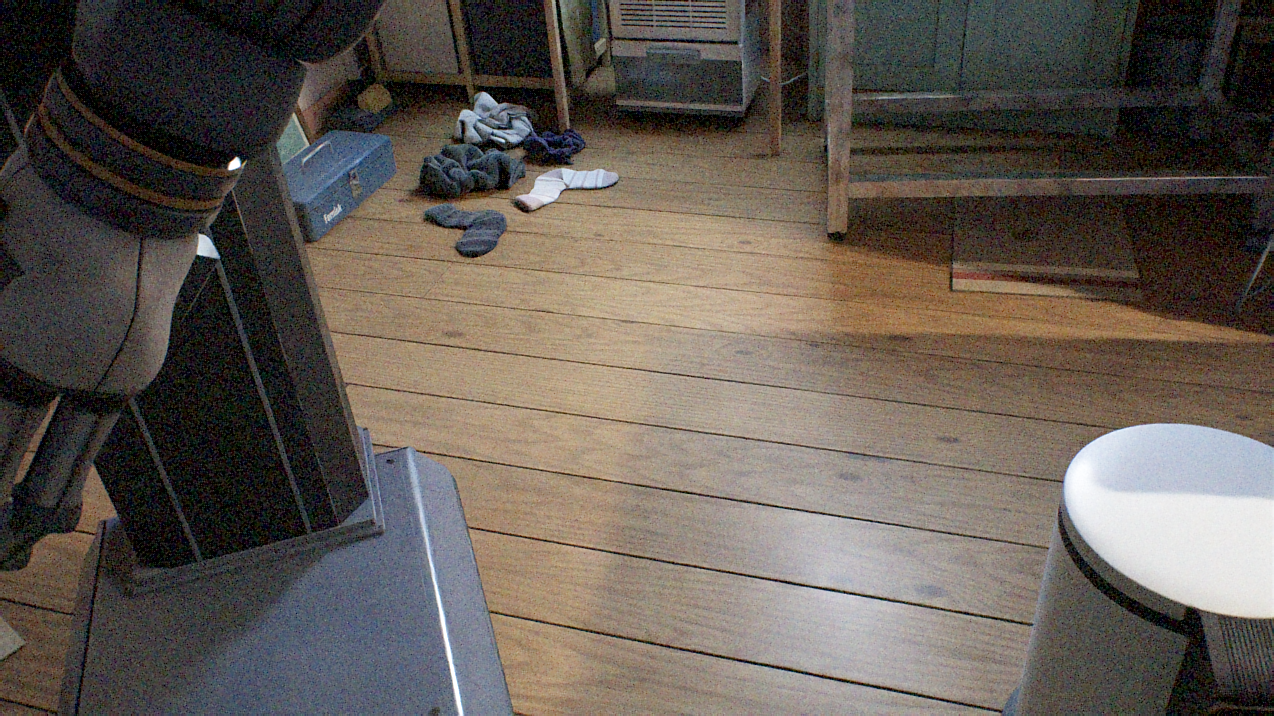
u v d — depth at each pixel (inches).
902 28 104.97
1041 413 72.06
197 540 49.66
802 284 87.12
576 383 78.36
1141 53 103.74
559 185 103.48
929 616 58.89
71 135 12.57
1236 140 91.43
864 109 103.47
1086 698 42.53
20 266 13.03
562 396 77.21
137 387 13.98
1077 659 42.21
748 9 107.49
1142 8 113.85
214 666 46.18
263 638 47.26
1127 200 94.62
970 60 104.49
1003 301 83.16
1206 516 39.88
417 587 49.08
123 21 11.95
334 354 52.18
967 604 59.37
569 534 65.88
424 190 103.82
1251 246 85.83
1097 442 43.94
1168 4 112.91
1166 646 38.55
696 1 105.03
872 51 107.08
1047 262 86.80
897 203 97.02
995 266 86.81
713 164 106.06
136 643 47.53
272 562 51.01
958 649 56.98
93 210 12.97
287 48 13.04
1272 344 76.45
